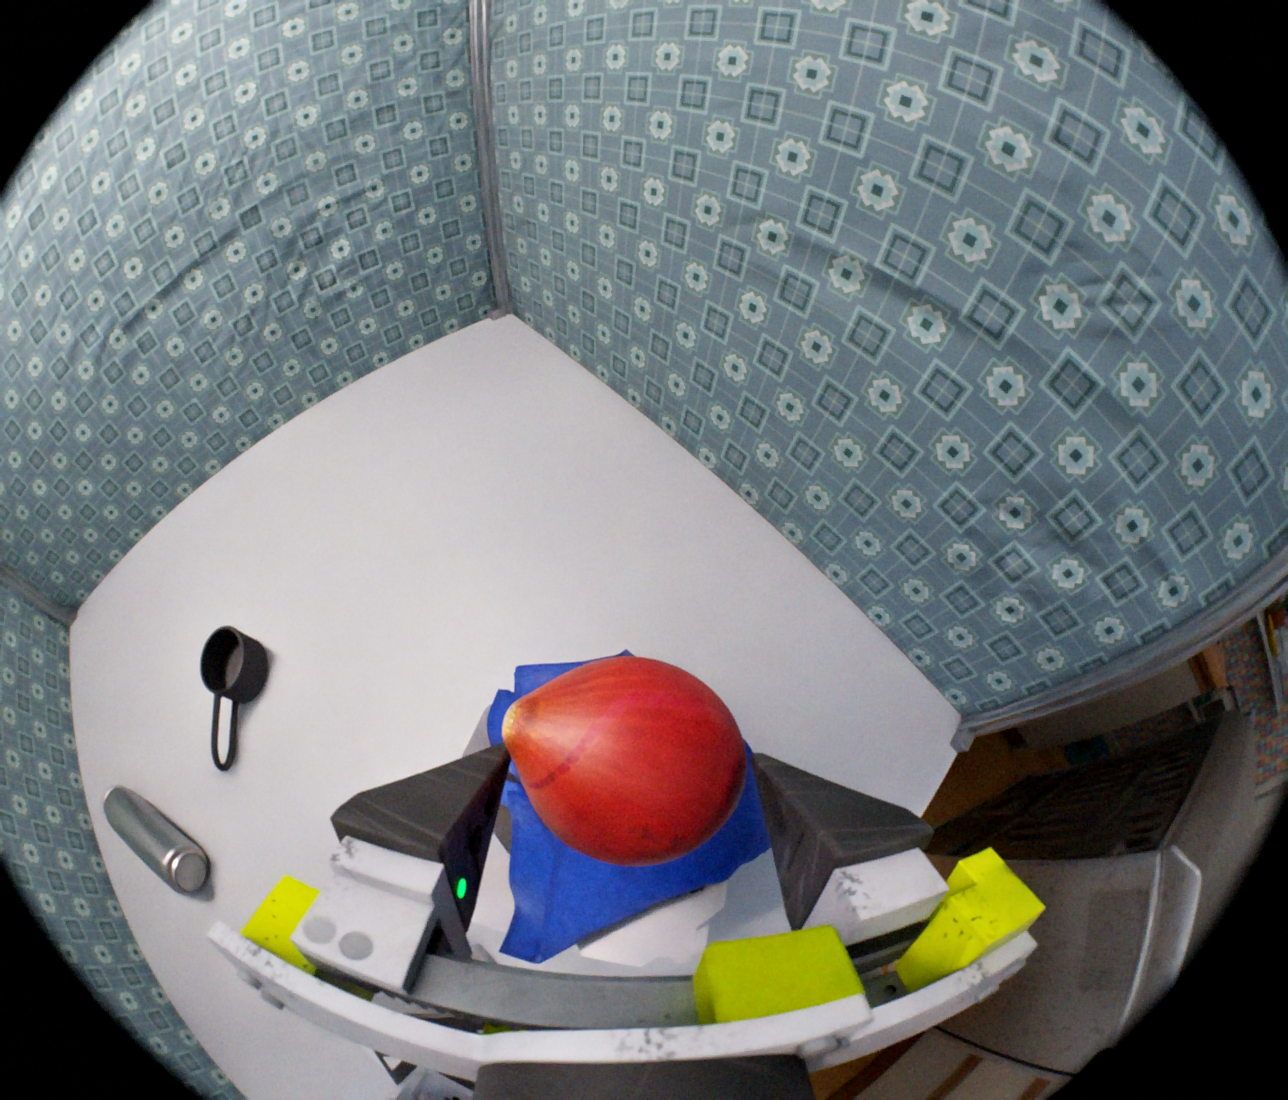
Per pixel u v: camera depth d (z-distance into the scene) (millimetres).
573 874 178
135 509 343
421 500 441
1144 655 135
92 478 255
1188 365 67
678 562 420
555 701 106
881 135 147
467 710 329
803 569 424
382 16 168
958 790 926
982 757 977
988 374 190
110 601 307
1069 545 184
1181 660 99
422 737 311
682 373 429
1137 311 85
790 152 198
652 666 121
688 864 164
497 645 363
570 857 181
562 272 481
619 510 449
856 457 315
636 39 190
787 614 396
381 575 389
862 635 386
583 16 191
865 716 341
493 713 221
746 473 440
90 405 212
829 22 104
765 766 109
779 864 83
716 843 170
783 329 301
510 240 524
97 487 267
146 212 151
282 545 395
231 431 432
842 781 308
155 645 299
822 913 58
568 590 397
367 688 327
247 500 424
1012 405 185
